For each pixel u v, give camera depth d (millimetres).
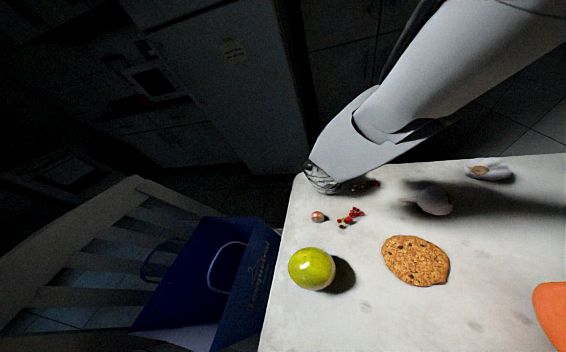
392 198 324
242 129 1070
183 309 362
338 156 183
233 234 554
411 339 181
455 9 77
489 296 193
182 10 614
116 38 1205
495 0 67
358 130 174
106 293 311
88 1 849
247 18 612
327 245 280
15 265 238
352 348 185
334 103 1117
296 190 399
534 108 518
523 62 82
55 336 249
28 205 1345
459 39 80
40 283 256
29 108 1673
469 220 262
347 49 861
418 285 210
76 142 1962
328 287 234
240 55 716
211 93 882
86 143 2040
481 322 179
